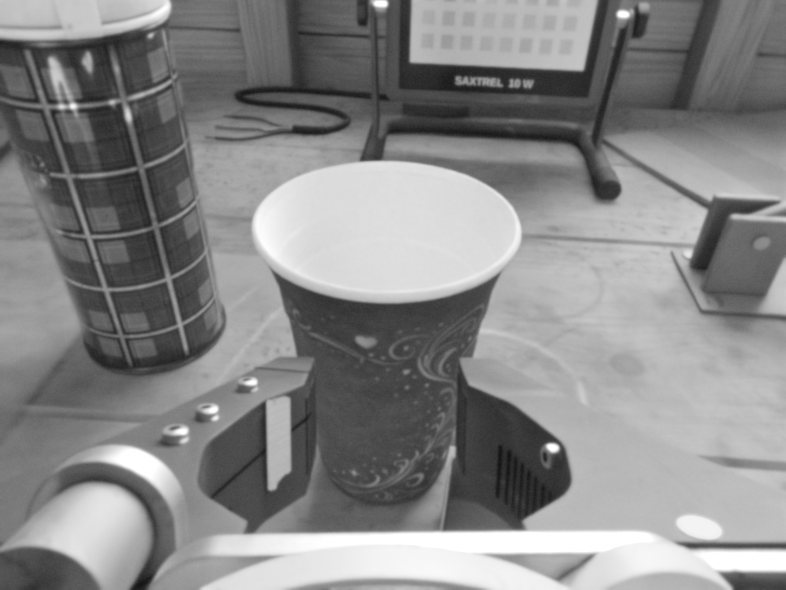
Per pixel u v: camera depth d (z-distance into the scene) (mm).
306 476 135
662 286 351
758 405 278
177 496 69
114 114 215
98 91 208
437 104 510
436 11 404
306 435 133
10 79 203
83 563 55
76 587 55
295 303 173
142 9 207
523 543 53
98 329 269
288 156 477
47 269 348
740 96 572
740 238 319
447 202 214
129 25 203
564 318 325
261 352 298
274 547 52
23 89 204
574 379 288
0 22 191
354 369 180
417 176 216
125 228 239
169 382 280
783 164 478
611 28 406
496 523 223
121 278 251
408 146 498
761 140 516
